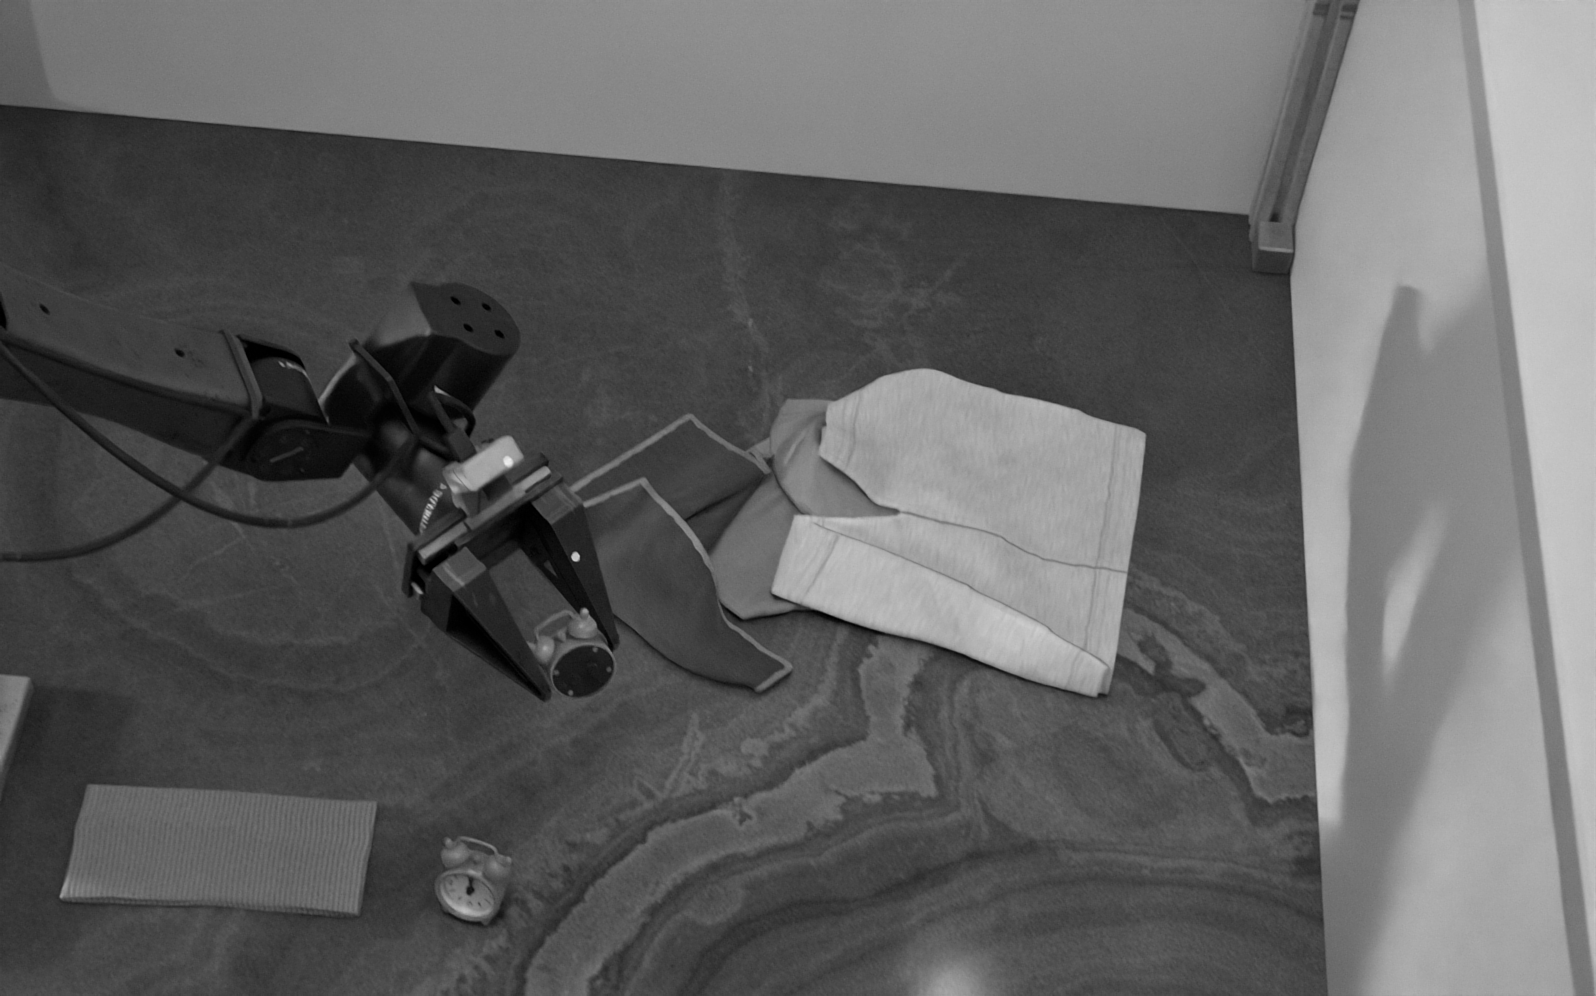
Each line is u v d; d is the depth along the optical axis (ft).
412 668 5.652
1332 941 5.266
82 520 5.855
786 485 5.950
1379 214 5.458
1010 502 5.960
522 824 5.426
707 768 5.530
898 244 6.489
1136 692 5.698
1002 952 5.294
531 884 5.341
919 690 5.676
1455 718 4.439
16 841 5.348
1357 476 5.439
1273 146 6.303
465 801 5.454
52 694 5.570
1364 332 5.502
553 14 6.253
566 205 6.519
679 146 6.571
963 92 6.348
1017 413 6.153
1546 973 3.778
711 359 6.230
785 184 6.599
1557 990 3.718
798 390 6.183
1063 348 6.302
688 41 6.287
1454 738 4.434
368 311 6.275
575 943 5.263
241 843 5.345
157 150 6.573
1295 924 5.364
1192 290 6.438
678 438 6.072
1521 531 1.950
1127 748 5.608
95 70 6.521
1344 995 5.109
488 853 5.381
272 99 6.553
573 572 5.085
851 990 5.227
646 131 6.538
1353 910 5.098
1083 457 6.079
